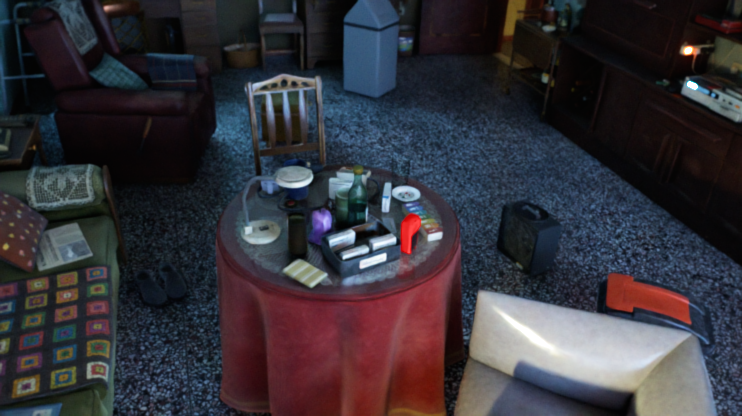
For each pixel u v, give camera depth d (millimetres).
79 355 2023
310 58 5847
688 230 3677
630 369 1814
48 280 2344
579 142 4623
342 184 2325
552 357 1877
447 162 4312
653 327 1852
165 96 3555
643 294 2338
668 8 3768
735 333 2907
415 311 2052
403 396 2303
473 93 5509
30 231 2469
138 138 3658
